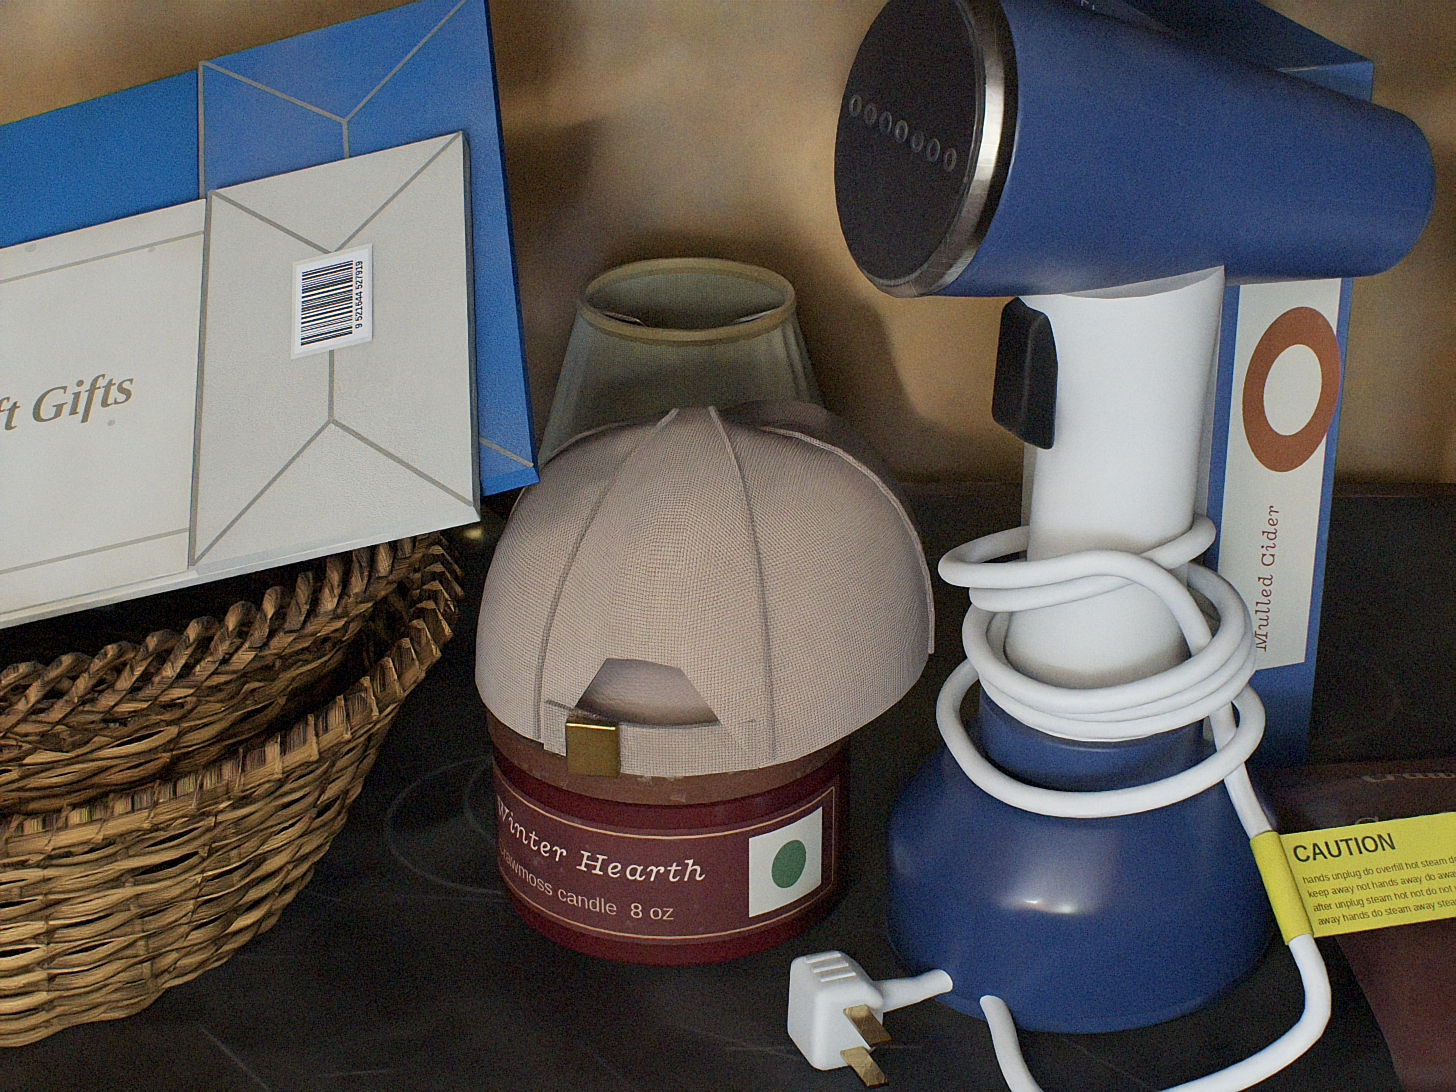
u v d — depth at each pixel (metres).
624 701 0.739
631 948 0.756
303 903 0.791
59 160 0.801
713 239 1.043
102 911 0.688
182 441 0.713
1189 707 0.707
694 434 0.740
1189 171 0.651
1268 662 0.820
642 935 0.753
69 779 0.679
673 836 0.740
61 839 0.656
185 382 0.725
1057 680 0.716
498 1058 0.725
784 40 1.010
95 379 0.734
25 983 0.700
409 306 0.719
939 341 1.059
